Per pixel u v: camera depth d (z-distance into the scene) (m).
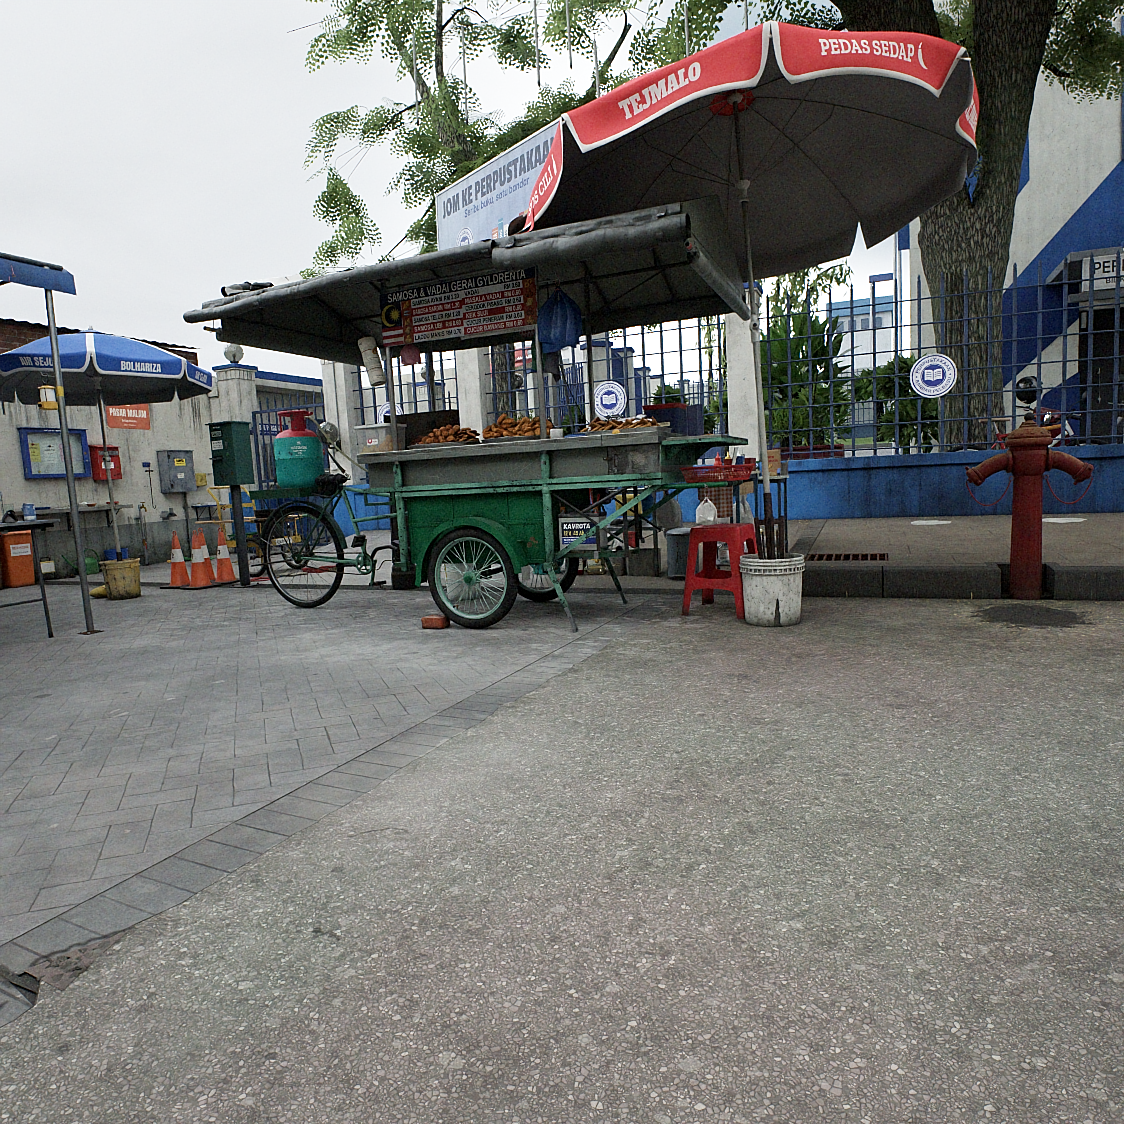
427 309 4.012
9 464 7.870
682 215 2.949
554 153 3.261
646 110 2.909
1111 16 6.873
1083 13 7.051
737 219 4.615
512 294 3.800
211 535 10.376
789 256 4.691
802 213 4.469
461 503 4.161
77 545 4.535
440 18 11.831
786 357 7.804
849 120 3.753
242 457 6.423
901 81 3.273
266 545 5.236
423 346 5.448
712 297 4.543
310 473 4.921
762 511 7.492
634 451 3.709
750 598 3.803
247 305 3.919
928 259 8.338
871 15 8.041
